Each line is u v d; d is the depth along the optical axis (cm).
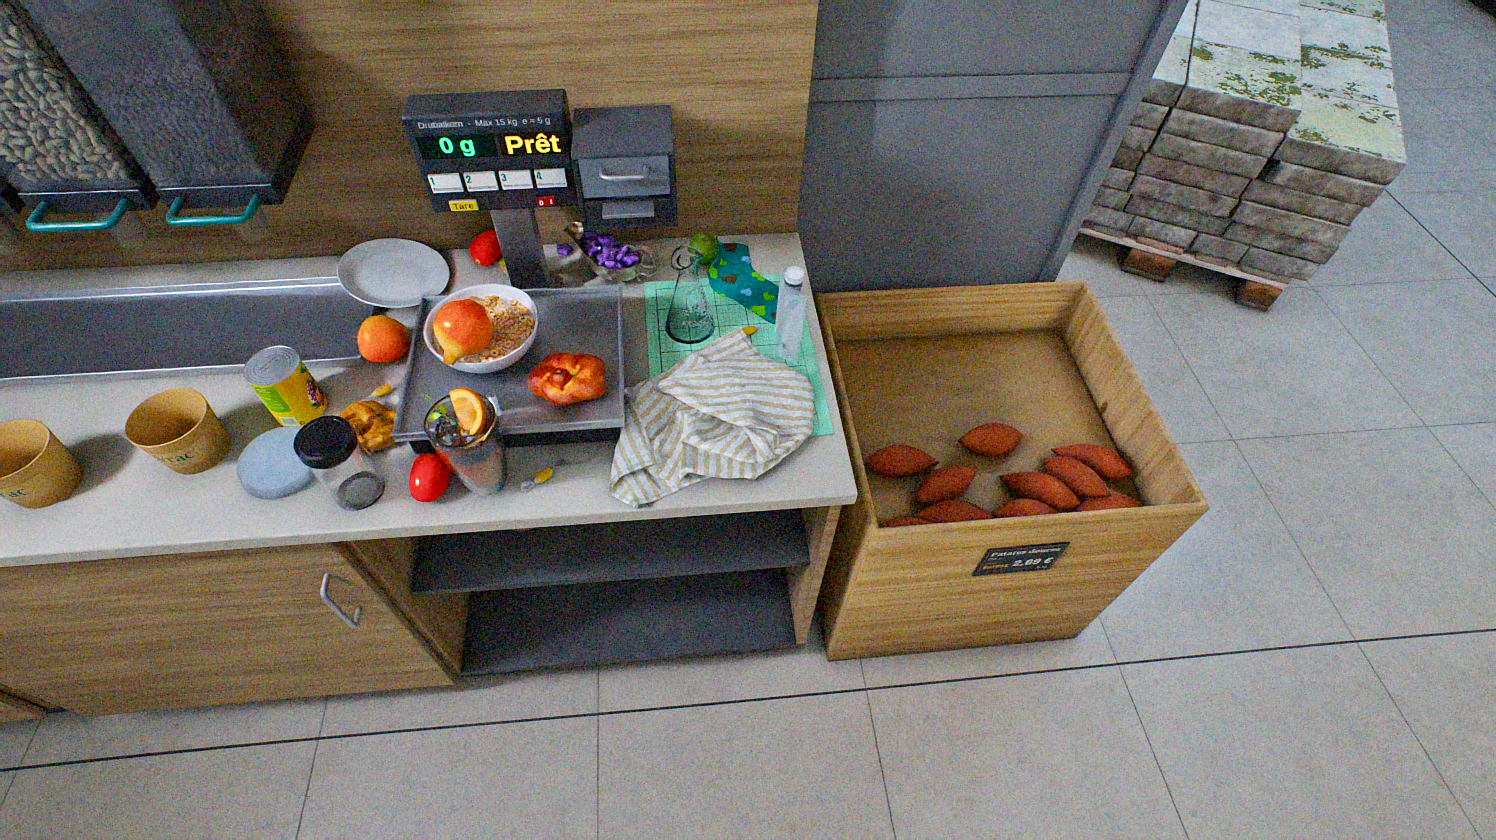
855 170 142.3
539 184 109.8
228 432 112.3
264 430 112.7
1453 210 283.8
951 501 138.6
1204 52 221.3
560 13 106.9
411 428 105.9
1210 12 237.3
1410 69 348.0
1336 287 256.3
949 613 157.1
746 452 109.7
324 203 127.8
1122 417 151.7
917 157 141.3
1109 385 155.6
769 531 143.0
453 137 103.2
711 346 123.8
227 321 125.5
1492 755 165.3
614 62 113.4
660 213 110.1
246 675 144.7
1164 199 234.4
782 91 119.9
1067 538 133.5
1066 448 149.2
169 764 157.6
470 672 160.3
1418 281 259.1
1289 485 206.7
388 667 148.4
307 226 131.1
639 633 166.1
